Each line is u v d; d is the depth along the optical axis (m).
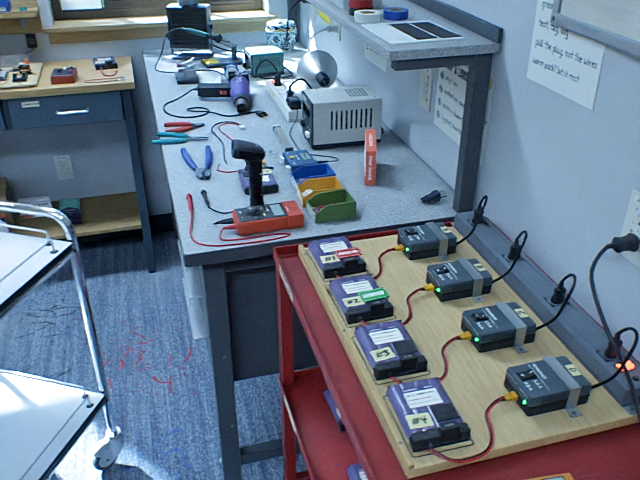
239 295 1.610
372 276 1.303
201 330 1.763
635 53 1.008
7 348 2.529
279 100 2.190
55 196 3.066
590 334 1.092
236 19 2.885
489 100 1.462
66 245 1.641
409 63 1.355
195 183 1.714
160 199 3.220
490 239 1.359
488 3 1.415
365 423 0.996
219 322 1.568
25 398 1.889
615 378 1.001
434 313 1.199
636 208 1.061
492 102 1.454
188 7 2.630
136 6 2.876
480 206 1.397
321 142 1.902
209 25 2.691
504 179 1.450
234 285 1.592
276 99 2.235
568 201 1.238
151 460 2.067
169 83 2.452
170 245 3.196
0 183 2.842
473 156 1.510
